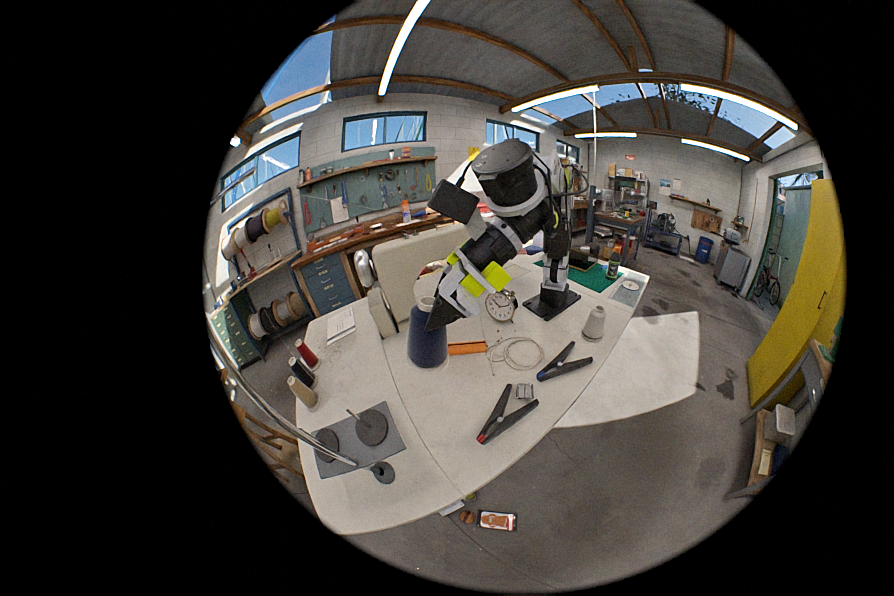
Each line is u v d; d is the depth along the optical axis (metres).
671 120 2.229
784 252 1.119
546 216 0.228
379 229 1.499
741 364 0.779
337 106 0.697
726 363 0.881
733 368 0.796
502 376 0.405
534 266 0.982
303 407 0.143
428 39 0.558
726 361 0.899
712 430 0.456
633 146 3.659
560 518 0.296
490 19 0.493
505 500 0.406
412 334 0.205
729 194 2.246
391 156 1.522
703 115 1.290
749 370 0.647
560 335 0.534
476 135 2.305
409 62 0.797
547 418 0.305
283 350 0.694
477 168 0.151
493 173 0.143
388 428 0.177
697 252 3.198
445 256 0.612
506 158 0.147
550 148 3.524
